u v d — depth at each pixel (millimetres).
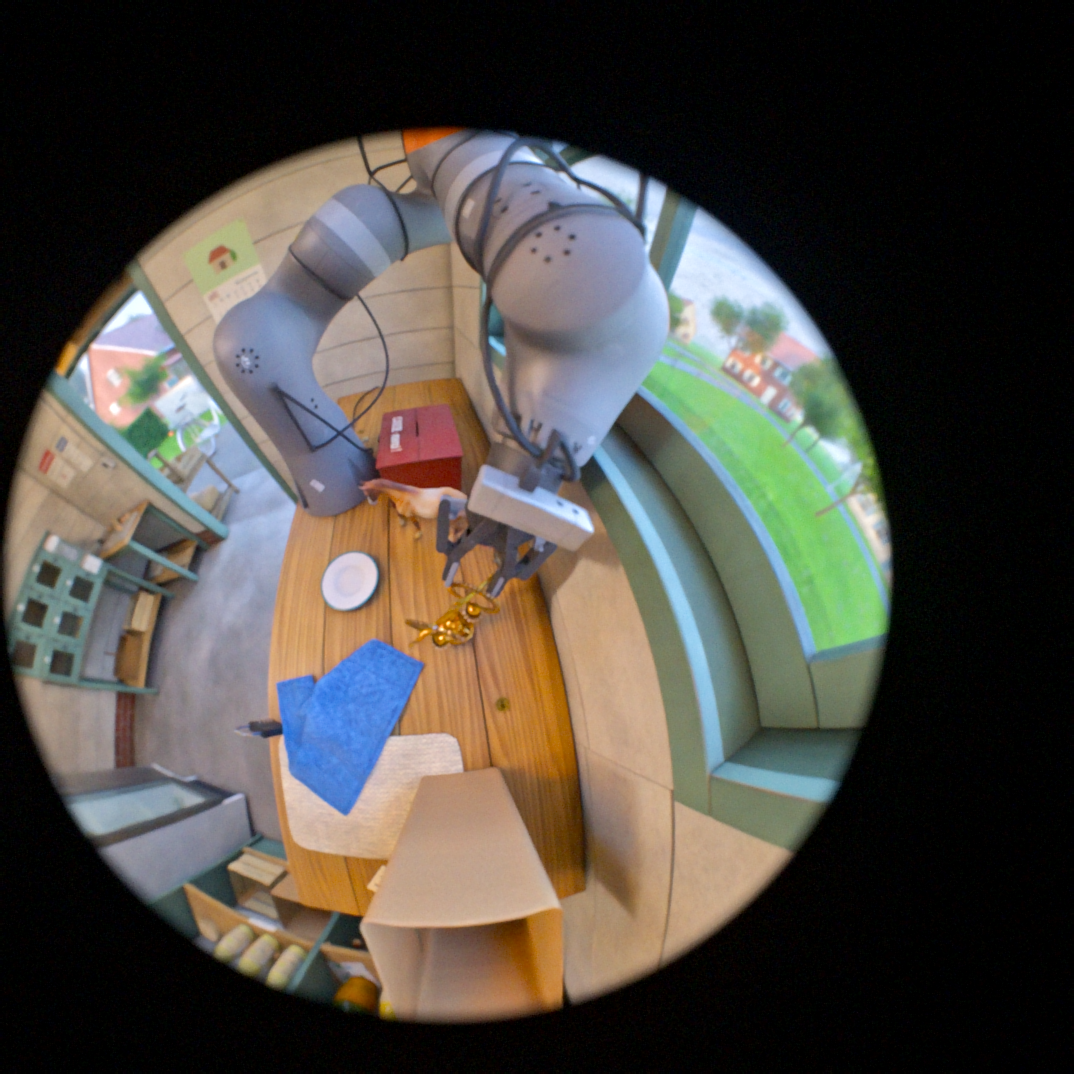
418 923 54
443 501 212
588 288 57
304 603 418
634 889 91
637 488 172
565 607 329
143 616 1117
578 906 170
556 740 302
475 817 170
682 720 108
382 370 844
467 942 88
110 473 624
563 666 348
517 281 71
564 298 66
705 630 116
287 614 409
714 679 101
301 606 415
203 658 1209
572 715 315
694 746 92
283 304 165
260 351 178
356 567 435
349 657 358
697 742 90
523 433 147
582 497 244
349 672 346
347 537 476
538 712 324
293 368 228
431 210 103
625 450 196
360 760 289
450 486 462
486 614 396
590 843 204
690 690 106
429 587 421
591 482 205
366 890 190
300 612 410
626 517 166
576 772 276
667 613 132
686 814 83
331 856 219
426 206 97
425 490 360
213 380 600
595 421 128
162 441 3862
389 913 60
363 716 321
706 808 64
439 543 239
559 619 354
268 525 1677
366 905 174
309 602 418
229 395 702
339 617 404
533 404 131
